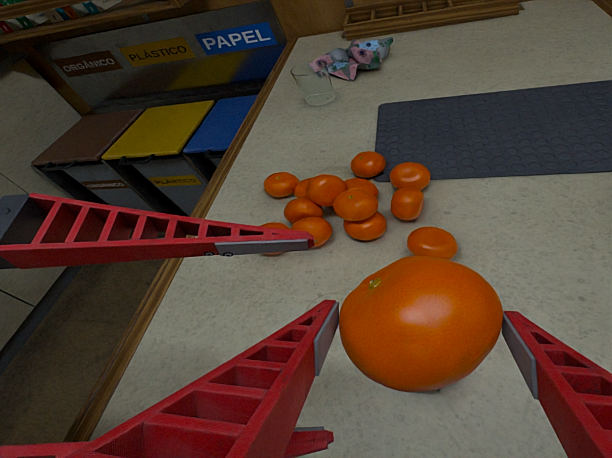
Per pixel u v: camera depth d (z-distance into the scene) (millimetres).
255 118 869
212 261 558
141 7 1033
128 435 72
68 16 1167
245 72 1370
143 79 1466
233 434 71
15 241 168
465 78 796
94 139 1369
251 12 1192
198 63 1370
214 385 88
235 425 74
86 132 1433
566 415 80
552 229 471
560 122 616
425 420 347
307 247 162
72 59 1442
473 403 349
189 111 1370
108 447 69
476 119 673
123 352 474
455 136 649
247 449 67
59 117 1539
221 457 71
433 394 362
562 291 409
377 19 1048
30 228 178
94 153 1282
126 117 1457
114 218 168
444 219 521
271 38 1250
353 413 365
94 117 1530
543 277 426
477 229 496
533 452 313
